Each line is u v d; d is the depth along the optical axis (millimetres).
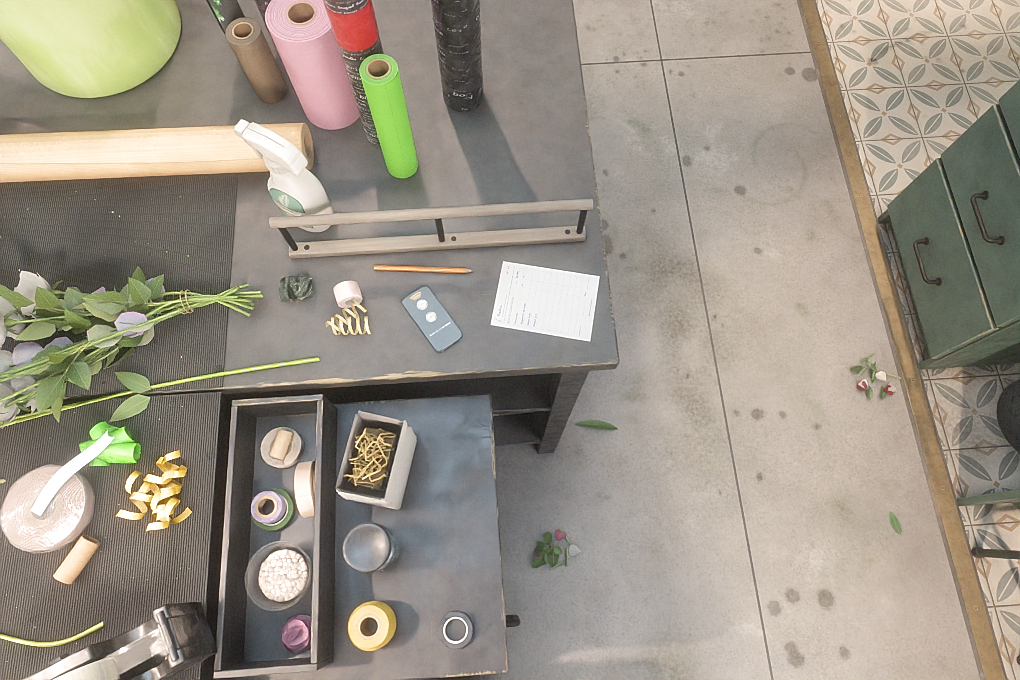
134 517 849
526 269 996
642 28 2259
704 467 1778
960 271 1655
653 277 1958
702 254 1983
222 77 1110
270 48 1130
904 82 2190
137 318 908
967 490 1760
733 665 1622
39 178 1007
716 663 1623
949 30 2261
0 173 992
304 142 1005
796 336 1900
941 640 1642
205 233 1013
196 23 1147
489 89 1104
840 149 2104
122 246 1005
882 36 2252
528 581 1683
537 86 1106
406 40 1136
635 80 2189
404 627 919
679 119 2140
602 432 1808
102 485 890
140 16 1032
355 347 956
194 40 1135
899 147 2108
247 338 960
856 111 2152
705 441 1800
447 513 969
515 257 1004
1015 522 1734
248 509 949
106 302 897
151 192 1035
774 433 1808
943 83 2189
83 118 1082
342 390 1307
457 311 975
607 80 2189
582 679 1611
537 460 1782
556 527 1726
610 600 1669
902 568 1696
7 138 985
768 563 1699
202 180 1043
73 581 840
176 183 1041
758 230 2010
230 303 978
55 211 1024
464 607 927
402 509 970
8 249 1003
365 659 905
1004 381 1858
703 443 1799
